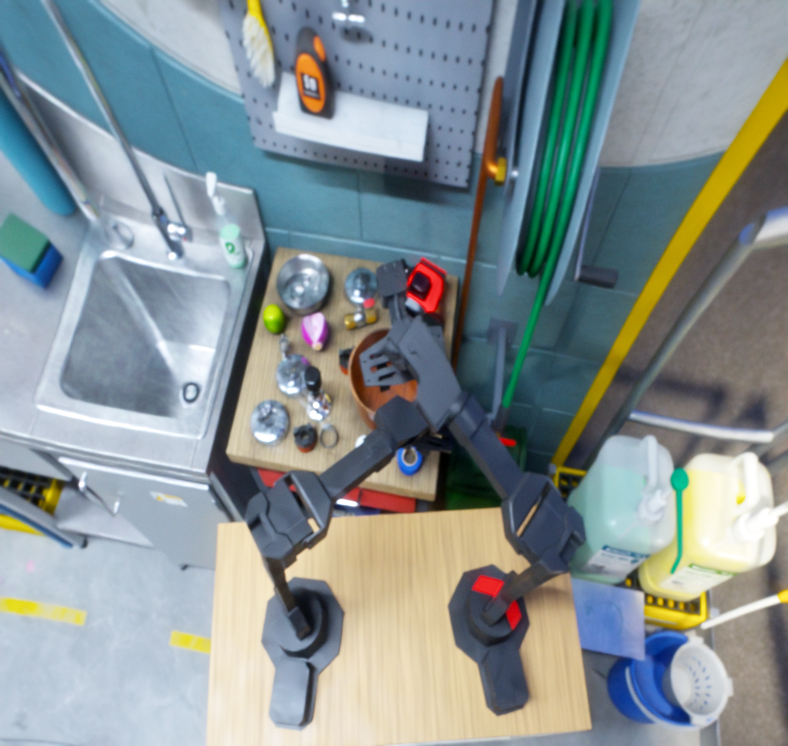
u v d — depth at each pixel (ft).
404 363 2.059
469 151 3.120
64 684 5.848
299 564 3.664
